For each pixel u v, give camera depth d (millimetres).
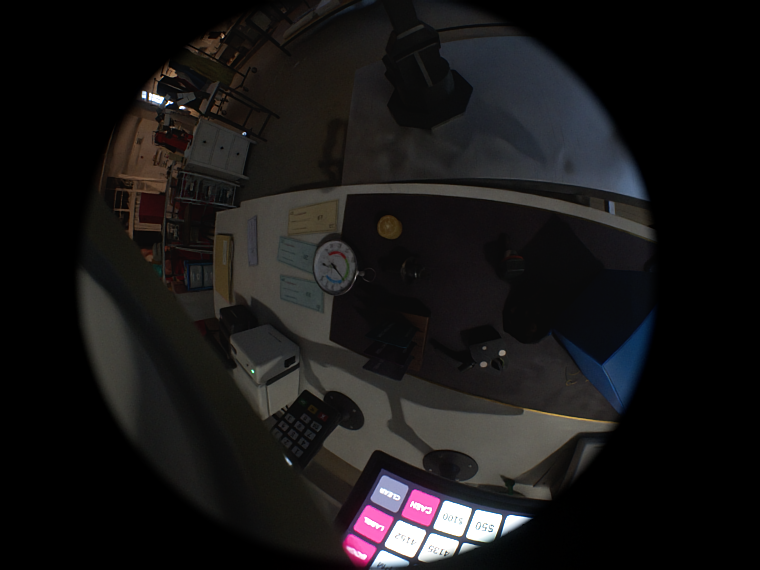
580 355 114
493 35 516
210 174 1635
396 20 128
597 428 112
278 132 1584
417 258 257
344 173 441
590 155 169
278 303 440
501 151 263
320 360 380
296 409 249
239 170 1749
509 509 79
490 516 80
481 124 271
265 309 477
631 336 59
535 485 148
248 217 503
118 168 3817
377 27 903
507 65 206
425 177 344
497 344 195
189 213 1248
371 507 116
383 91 364
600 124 137
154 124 4571
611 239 122
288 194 396
